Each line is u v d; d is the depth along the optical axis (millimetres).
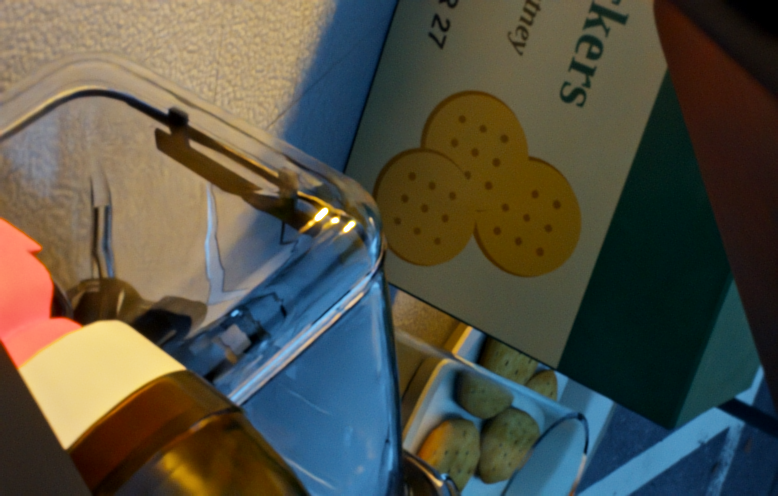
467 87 502
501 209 501
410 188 515
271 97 478
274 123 485
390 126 516
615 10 476
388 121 516
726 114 59
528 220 497
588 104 483
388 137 517
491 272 505
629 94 477
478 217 505
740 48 56
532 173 494
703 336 474
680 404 480
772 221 59
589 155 485
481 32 498
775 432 2370
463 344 610
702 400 494
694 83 62
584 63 483
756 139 57
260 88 472
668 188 474
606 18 478
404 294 596
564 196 490
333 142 516
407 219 517
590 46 481
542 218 494
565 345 495
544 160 492
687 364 477
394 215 519
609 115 481
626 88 477
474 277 508
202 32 440
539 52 489
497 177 500
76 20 399
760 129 56
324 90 499
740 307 486
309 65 487
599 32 479
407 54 510
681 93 64
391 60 513
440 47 505
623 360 487
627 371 487
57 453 64
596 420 762
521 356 679
